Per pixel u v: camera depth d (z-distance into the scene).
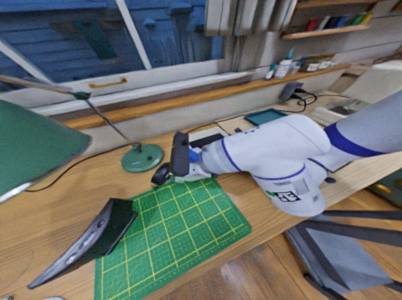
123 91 0.426
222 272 0.667
